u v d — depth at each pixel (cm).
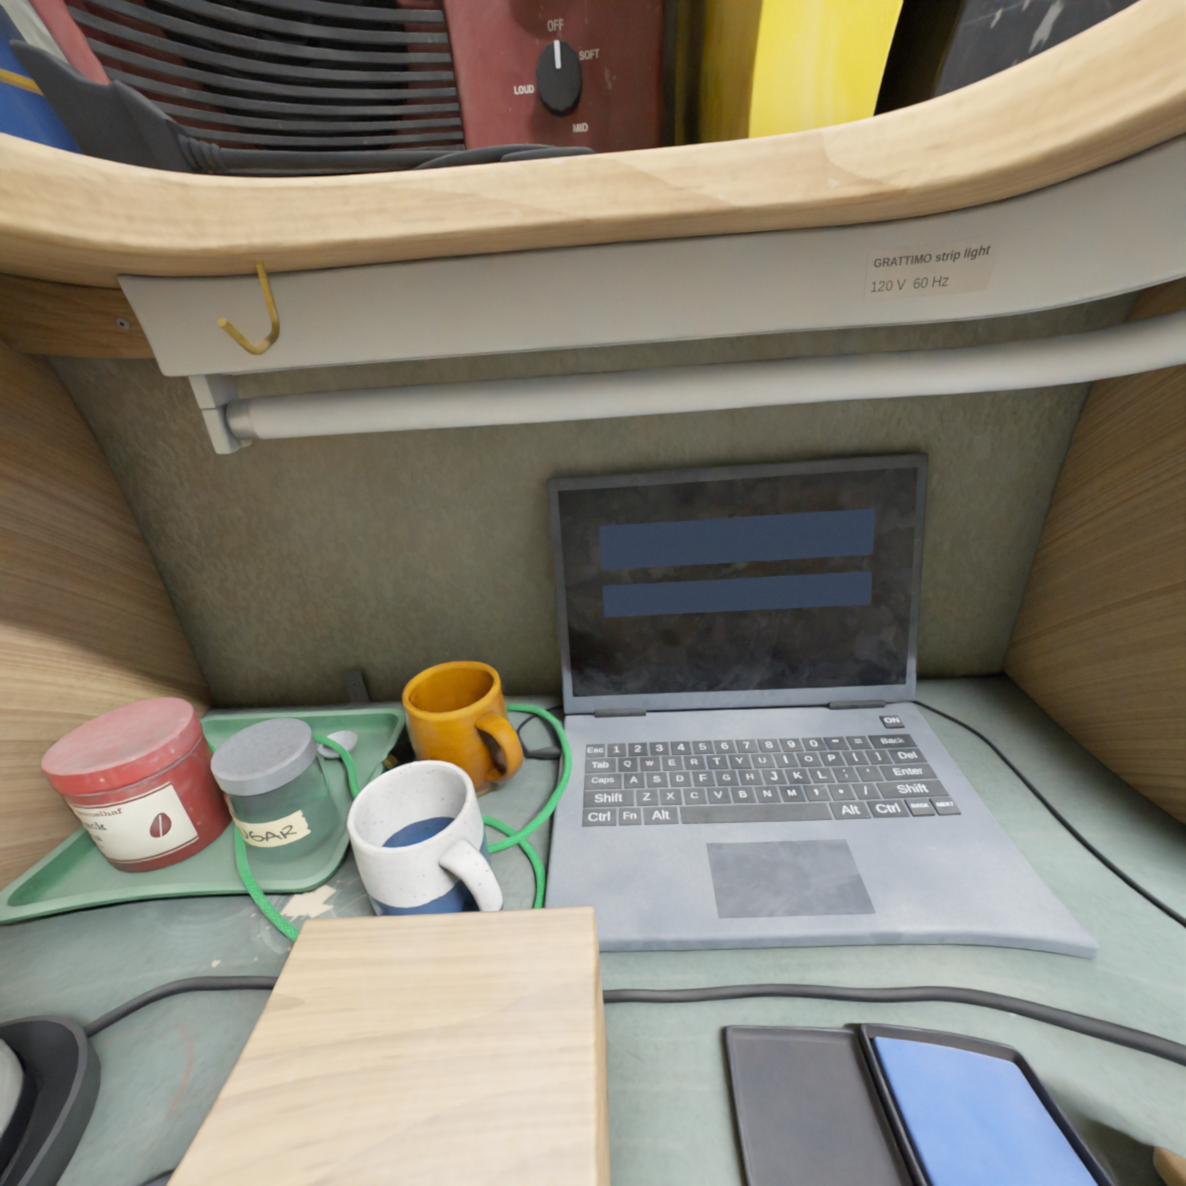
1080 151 21.0
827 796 47.6
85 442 53.7
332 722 61.7
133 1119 35.1
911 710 56.1
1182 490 44.0
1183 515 43.9
